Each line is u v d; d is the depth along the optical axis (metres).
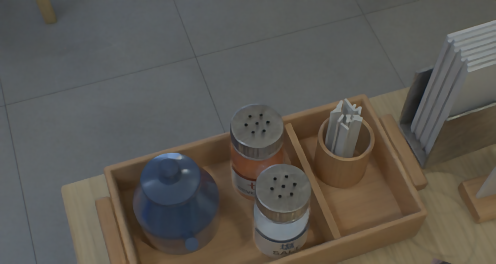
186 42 1.499
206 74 1.456
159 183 0.410
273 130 0.425
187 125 1.385
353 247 0.456
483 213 0.488
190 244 0.399
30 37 1.483
